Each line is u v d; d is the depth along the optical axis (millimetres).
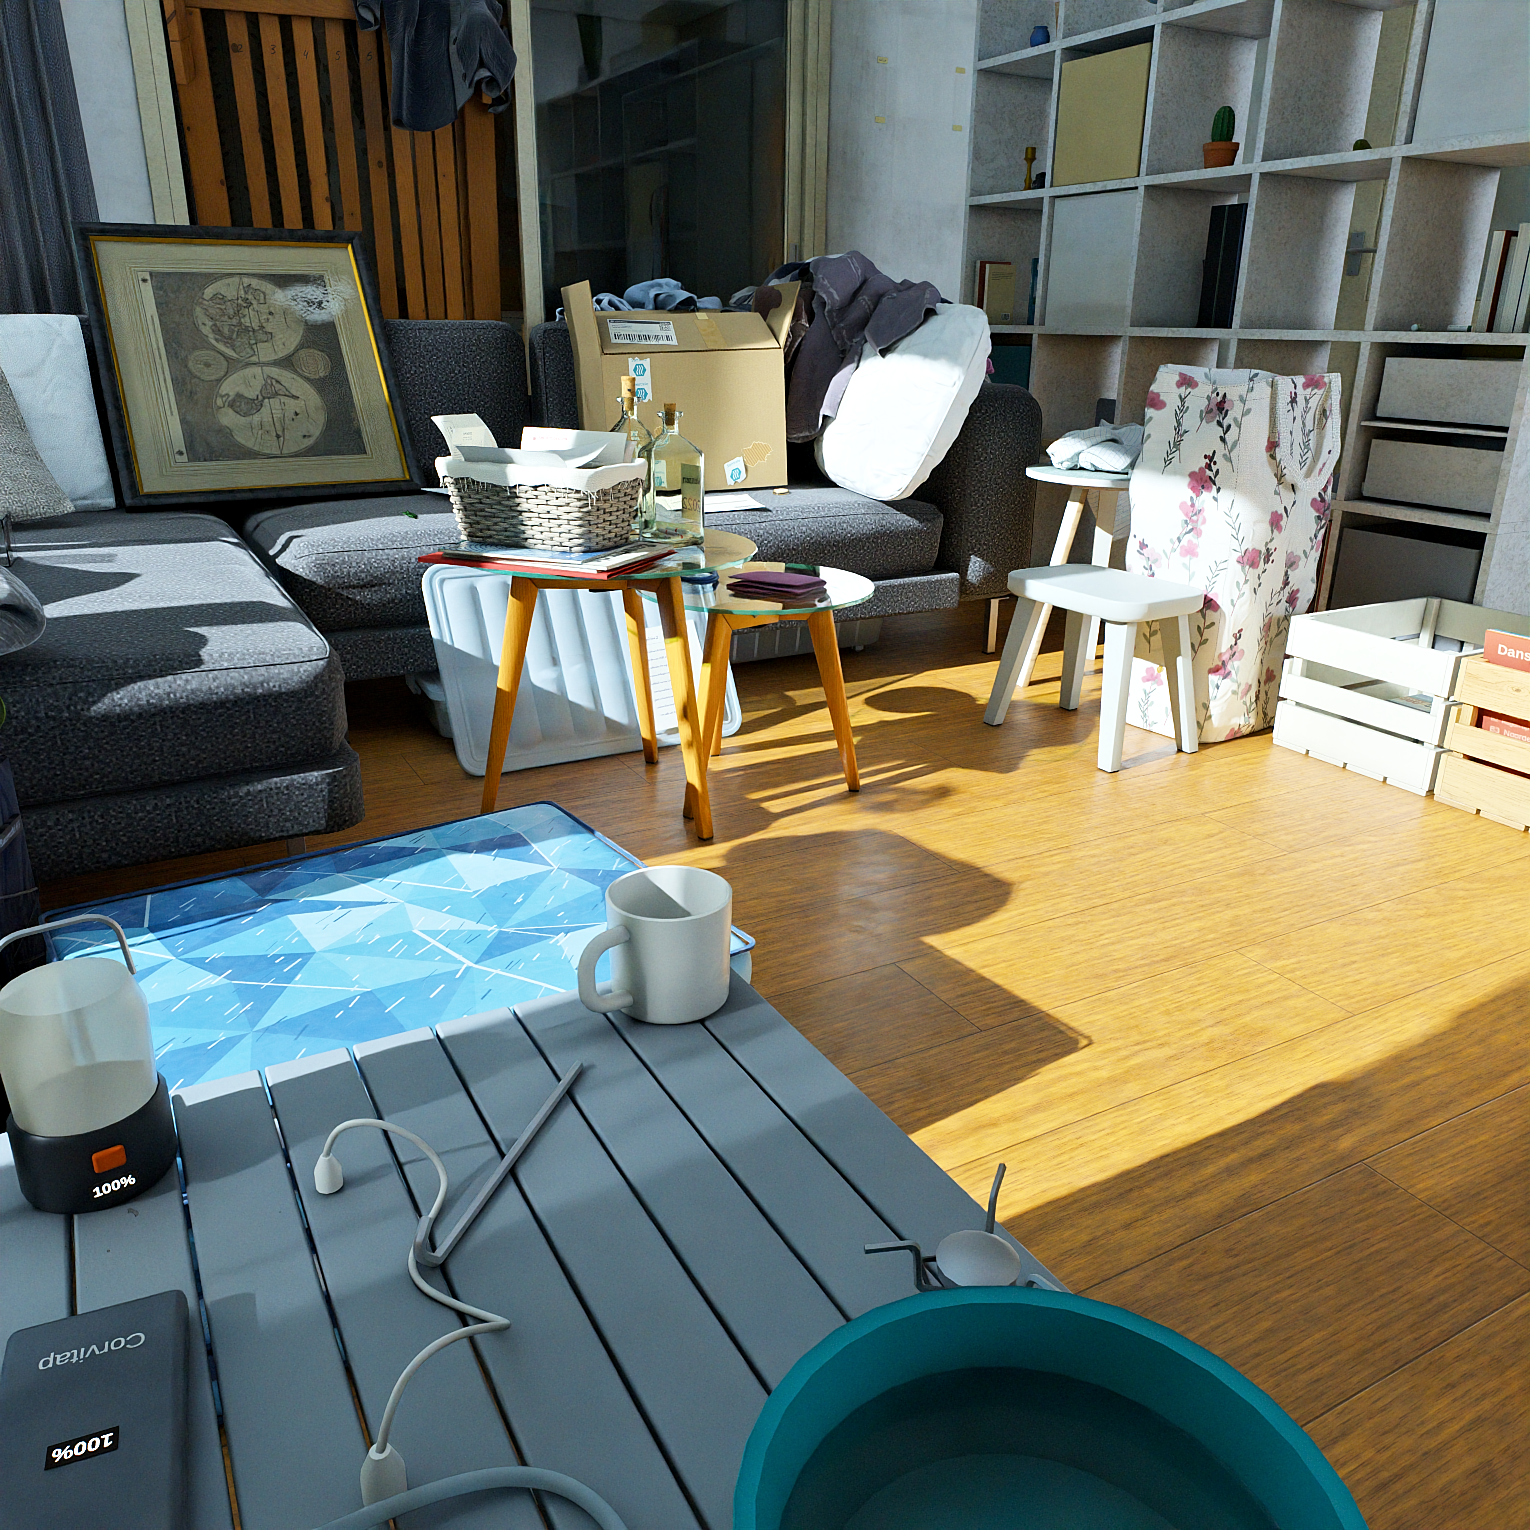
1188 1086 1402
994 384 2968
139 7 3392
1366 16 2910
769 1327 540
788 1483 406
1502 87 2416
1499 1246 1164
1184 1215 1199
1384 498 2791
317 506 2656
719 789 2268
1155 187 3217
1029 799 2241
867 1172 639
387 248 4157
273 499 2665
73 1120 587
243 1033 980
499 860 1296
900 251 4778
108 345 2633
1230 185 3172
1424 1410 986
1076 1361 452
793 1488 408
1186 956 1691
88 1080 583
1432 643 2697
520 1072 719
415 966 1086
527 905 1203
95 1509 435
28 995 580
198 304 2759
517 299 7007
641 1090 704
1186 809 2206
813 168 4489
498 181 7831
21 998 579
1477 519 2585
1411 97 2554
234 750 1583
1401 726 2300
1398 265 2686
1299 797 2270
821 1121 679
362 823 2094
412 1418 493
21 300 3410
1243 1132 1324
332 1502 457
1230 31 3153
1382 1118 1350
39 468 2375
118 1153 596
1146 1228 1181
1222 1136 1317
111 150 3469
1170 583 2474
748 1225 600
